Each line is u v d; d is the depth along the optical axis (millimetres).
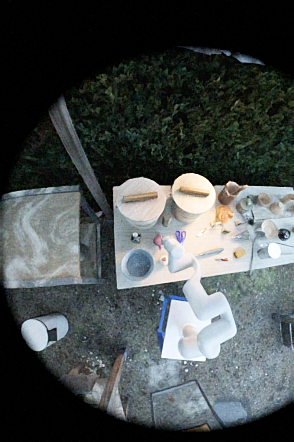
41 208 950
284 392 1783
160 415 1451
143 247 1096
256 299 1999
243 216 1334
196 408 1546
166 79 674
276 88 781
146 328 1650
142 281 1044
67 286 1572
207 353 609
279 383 1802
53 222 950
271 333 1938
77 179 1298
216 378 1674
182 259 809
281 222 1411
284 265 2209
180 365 1633
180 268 804
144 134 977
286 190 1521
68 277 887
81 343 1476
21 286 807
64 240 943
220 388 1654
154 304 1727
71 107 747
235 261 1223
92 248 1527
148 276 979
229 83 728
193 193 983
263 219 1362
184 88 912
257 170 1515
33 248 888
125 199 854
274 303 2042
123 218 1111
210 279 1929
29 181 1149
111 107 775
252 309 1957
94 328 1540
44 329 1093
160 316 1712
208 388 1629
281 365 1865
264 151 1265
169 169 1391
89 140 930
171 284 1816
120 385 1457
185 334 1027
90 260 1498
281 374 1836
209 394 1614
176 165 1312
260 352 1850
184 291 710
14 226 882
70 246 944
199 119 919
